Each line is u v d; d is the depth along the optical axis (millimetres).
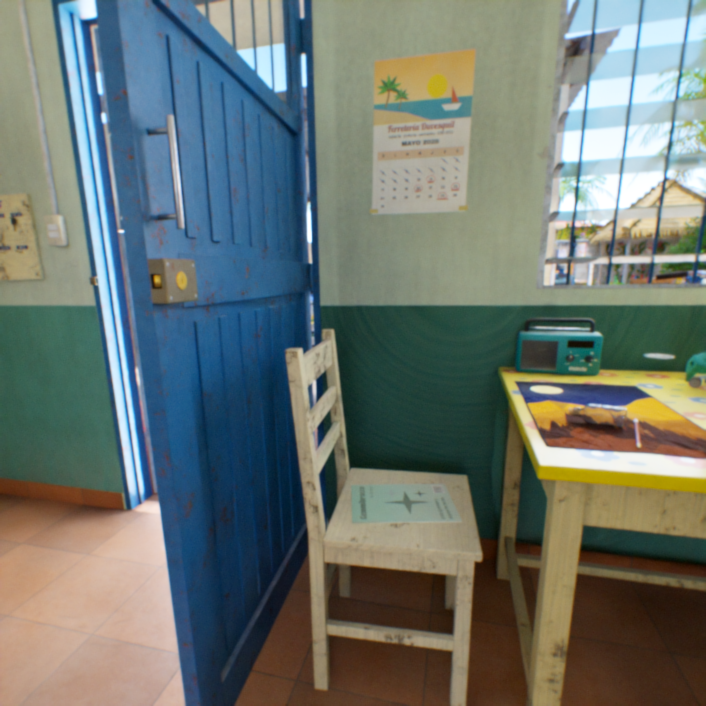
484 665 1209
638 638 1290
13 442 2142
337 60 1395
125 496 2047
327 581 1184
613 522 747
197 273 861
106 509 2064
